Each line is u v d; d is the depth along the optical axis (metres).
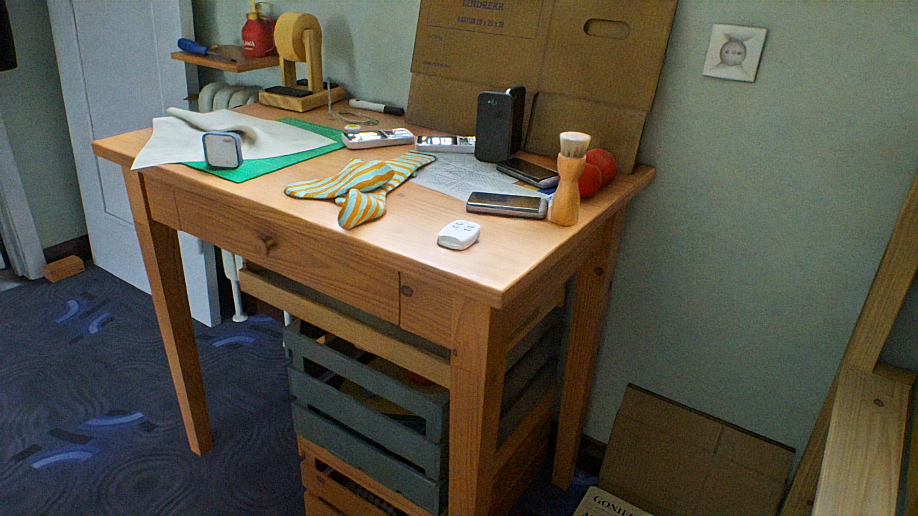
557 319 1.236
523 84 1.101
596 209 0.899
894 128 0.878
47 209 2.097
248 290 1.166
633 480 1.301
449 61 1.175
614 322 1.266
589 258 1.063
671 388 1.247
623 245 1.190
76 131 1.995
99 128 1.926
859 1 0.847
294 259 0.944
